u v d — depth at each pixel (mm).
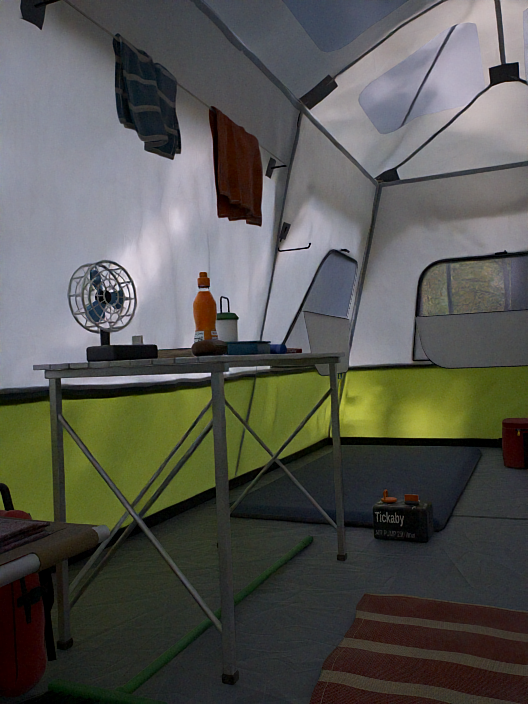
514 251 3635
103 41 1480
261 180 2112
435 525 2307
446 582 1801
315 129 2737
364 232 3800
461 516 2508
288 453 3872
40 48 1338
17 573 794
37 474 1757
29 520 1014
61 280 1602
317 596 1742
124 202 1725
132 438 2144
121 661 1408
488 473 3358
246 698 1230
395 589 1766
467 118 3162
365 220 3737
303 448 4140
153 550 2241
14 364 1540
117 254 1763
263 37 2051
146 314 1960
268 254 2701
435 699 1184
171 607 1707
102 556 2195
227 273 2383
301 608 1662
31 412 1652
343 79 2539
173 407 2334
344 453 3953
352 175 3327
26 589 1268
